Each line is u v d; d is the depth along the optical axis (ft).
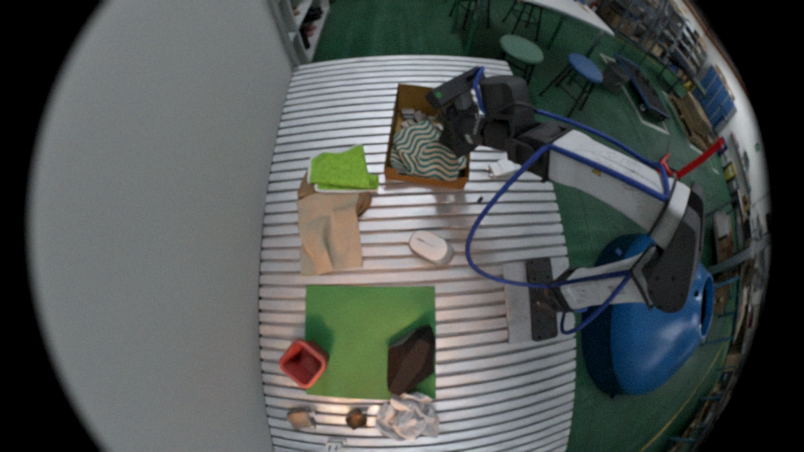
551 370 1.566
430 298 1.742
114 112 0.449
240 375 1.300
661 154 5.155
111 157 0.494
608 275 0.809
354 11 6.600
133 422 0.306
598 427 3.126
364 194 1.918
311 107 2.245
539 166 0.969
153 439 0.367
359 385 1.563
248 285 1.613
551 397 1.529
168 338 0.778
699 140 5.273
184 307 0.943
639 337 2.586
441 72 2.383
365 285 1.815
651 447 2.192
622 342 2.840
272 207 1.948
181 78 0.843
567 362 1.590
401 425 1.329
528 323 1.658
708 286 1.889
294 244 1.860
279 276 1.789
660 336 2.256
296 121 2.198
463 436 1.439
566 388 1.509
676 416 2.329
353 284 1.817
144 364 0.567
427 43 5.951
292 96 2.301
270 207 1.948
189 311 0.976
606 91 5.756
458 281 1.822
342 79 2.363
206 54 0.990
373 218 1.931
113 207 0.535
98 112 0.342
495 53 5.902
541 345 1.665
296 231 1.890
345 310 1.717
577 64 3.972
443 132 1.579
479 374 1.586
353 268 1.811
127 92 0.493
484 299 1.744
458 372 1.629
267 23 1.628
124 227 0.602
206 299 1.135
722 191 5.055
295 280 1.782
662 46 6.559
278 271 1.803
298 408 1.490
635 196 0.604
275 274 1.832
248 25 1.346
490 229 1.893
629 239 3.817
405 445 1.457
